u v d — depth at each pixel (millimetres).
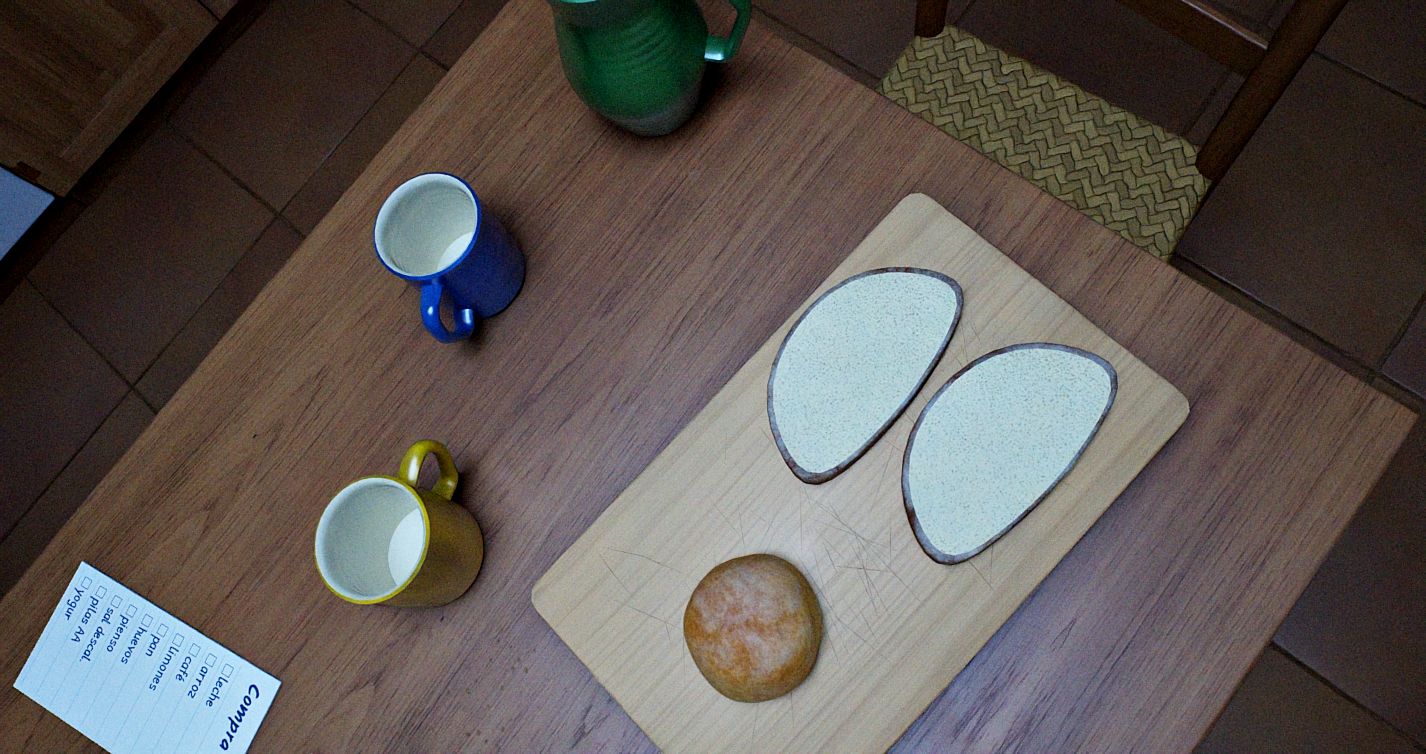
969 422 623
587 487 700
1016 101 1051
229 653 715
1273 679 1242
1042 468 606
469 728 668
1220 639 593
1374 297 1347
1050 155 1027
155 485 771
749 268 723
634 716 628
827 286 684
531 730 660
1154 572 611
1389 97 1421
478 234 667
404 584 605
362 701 688
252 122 1826
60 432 1716
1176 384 640
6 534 1681
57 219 1814
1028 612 619
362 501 655
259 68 1859
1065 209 688
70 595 755
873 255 684
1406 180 1383
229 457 765
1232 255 1402
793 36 1647
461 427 733
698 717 620
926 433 626
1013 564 608
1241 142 927
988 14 1588
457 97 818
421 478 727
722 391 677
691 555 650
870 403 639
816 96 752
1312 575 593
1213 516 613
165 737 707
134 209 1823
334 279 792
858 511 637
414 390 749
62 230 1835
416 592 627
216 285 1739
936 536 607
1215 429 628
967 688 614
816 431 640
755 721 612
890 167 723
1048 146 1030
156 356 1722
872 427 634
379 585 675
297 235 1733
